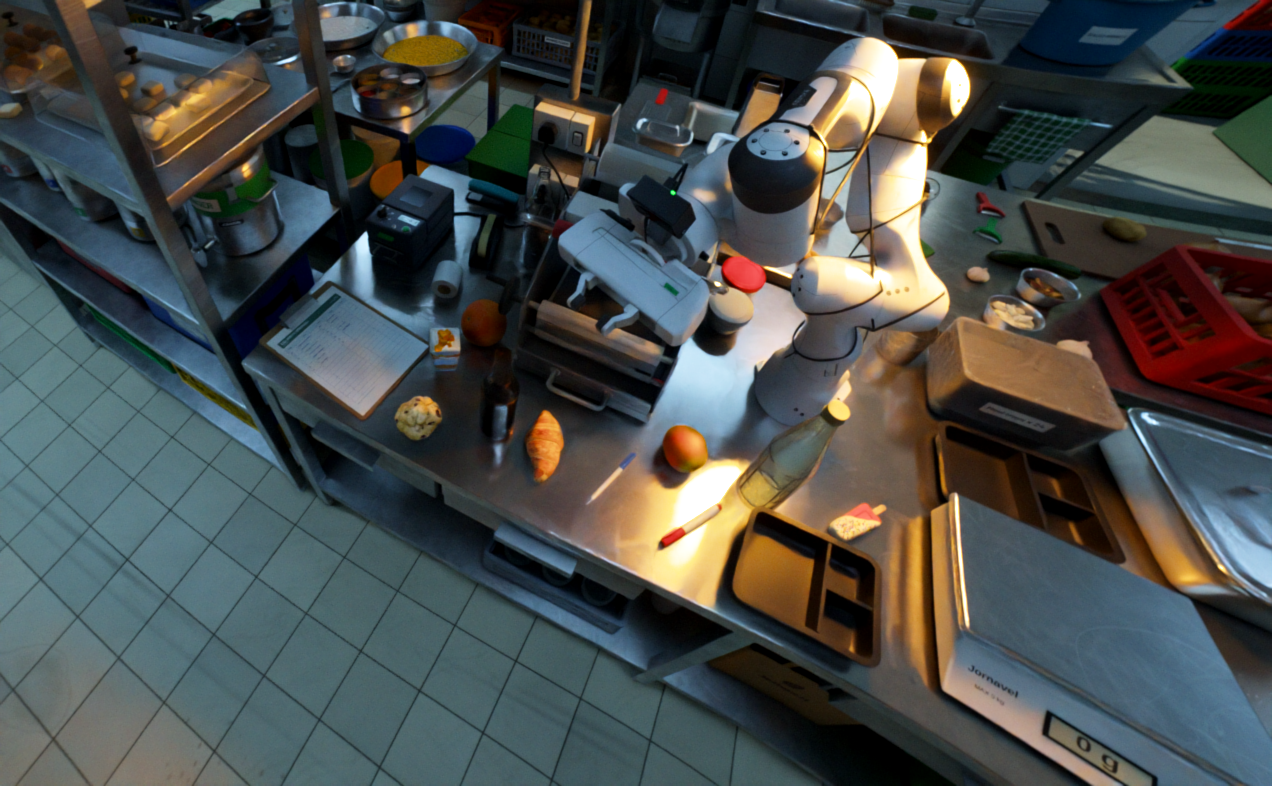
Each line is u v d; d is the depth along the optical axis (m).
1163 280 1.170
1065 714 0.716
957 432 1.008
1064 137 2.180
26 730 1.367
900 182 0.814
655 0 2.920
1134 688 0.708
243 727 1.367
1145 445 0.919
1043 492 0.917
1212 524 0.840
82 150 1.073
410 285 1.353
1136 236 1.377
